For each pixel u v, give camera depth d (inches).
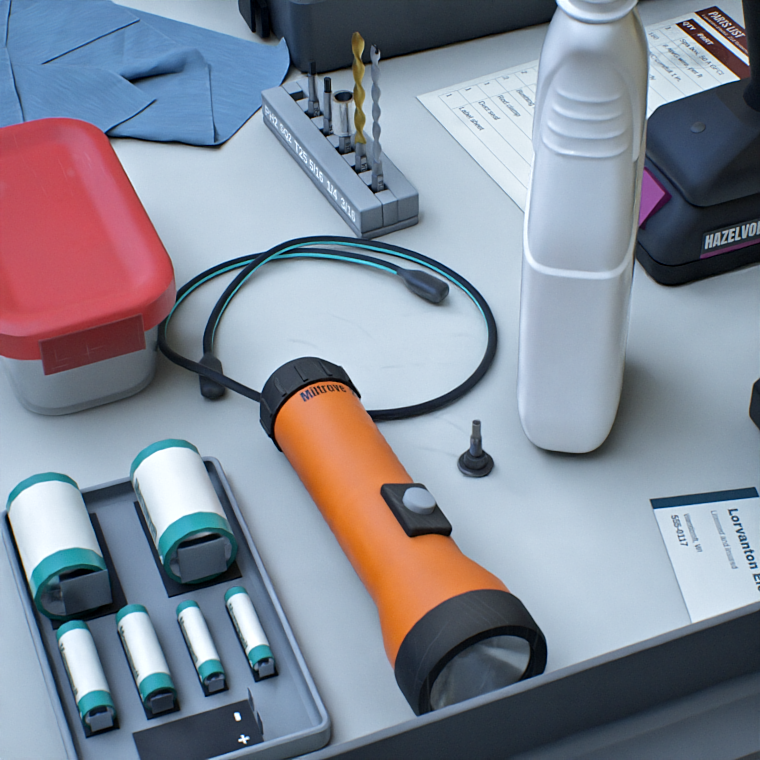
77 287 35.67
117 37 46.59
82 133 39.10
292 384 34.73
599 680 27.28
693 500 34.85
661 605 33.03
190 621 32.08
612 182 31.34
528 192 32.98
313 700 31.07
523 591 33.31
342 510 32.71
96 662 31.35
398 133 43.61
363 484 32.72
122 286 35.67
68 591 32.05
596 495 35.01
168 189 42.13
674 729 28.20
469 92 44.76
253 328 38.61
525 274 32.83
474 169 42.55
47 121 39.44
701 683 28.37
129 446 36.12
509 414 36.64
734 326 38.48
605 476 35.37
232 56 46.00
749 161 38.18
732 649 28.12
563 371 33.77
